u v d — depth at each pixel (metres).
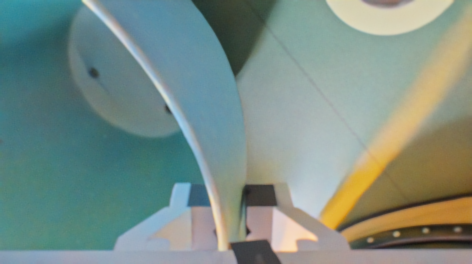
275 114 0.228
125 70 0.237
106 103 0.252
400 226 0.219
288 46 0.207
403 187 0.227
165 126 0.248
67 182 0.242
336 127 0.221
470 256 0.091
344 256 0.091
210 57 0.127
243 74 0.222
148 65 0.093
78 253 0.091
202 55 0.120
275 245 0.128
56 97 0.245
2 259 0.089
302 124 0.226
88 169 0.247
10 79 0.228
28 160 0.237
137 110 0.248
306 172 0.241
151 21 0.102
